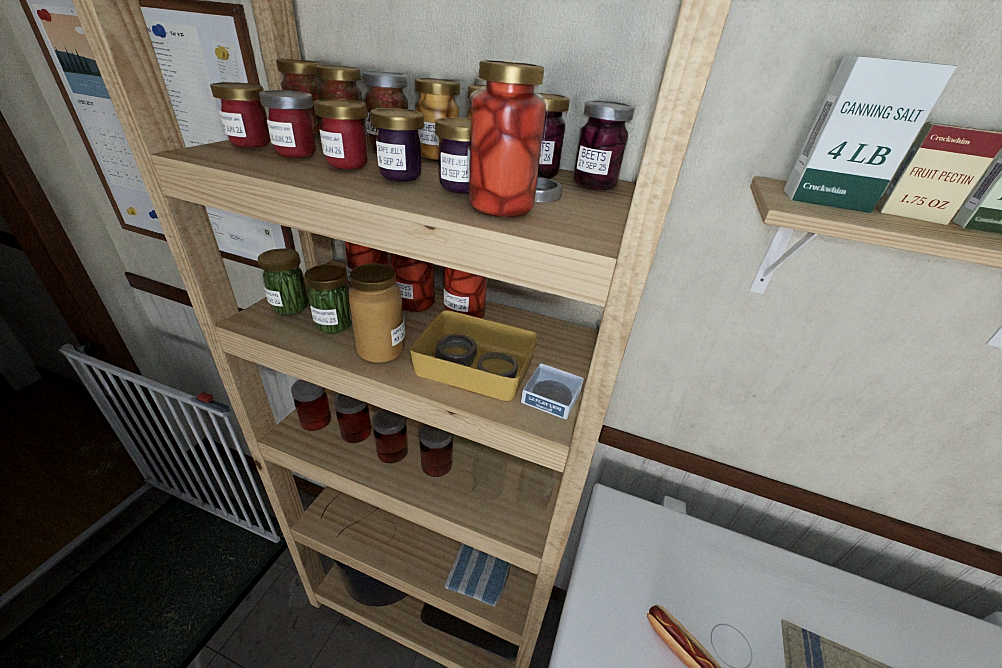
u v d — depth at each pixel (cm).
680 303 86.9
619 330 52.8
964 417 79.0
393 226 57.0
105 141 120.4
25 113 118.8
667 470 111.4
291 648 145.3
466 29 74.9
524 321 95.2
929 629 86.0
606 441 112.1
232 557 167.1
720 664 78.0
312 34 84.9
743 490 104.5
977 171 52.7
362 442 106.6
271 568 165.6
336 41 84.0
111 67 59.6
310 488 189.0
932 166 54.2
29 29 110.3
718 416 97.5
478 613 111.8
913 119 51.7
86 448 202.0
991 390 75.1
